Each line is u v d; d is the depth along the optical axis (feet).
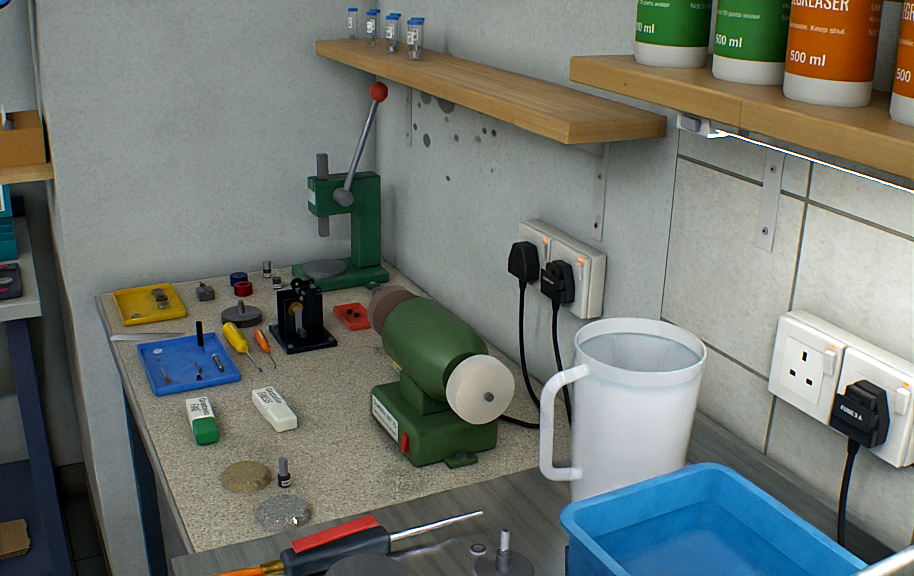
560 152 4.127
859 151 1.974
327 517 3.458
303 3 5.536
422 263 5.666
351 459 3.850
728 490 2.820
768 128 2.216
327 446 3.942
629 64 2.789
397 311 3.976
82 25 4.994
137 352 4.751
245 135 5.648
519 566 2.836
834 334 2.757
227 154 5.635
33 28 5.974
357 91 5.887
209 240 5.763
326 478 3.709
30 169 5.434
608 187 3.840
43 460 5.827
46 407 7.603
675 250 3.504
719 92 2.357
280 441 3.968
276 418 4.026
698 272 3.401
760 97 2.296
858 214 2.688
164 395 4.322
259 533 3.347
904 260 2.557
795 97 2.276
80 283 5.470
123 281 5.591
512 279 4.689
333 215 6.097
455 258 5.244
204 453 3.853
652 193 3.583
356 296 5.553
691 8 2.687
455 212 5.162
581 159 3.987
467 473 3.771
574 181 4.061
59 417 7.685
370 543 2.890
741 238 3.168
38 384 7.508
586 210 4.010
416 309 3.925
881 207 2.606
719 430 3.337
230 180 5.699
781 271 3.016
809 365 2.810
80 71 5.073
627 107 3.577
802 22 2.208
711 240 3.311
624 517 2.741
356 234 5.727
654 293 3.662
